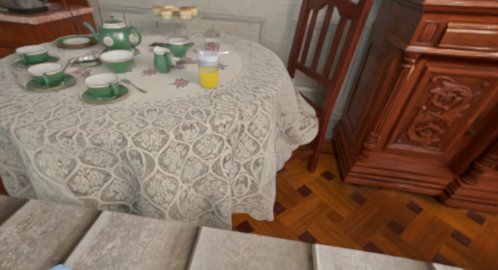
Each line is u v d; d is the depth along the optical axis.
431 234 1.259
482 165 1.193
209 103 0.738
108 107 0.696
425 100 1.160
